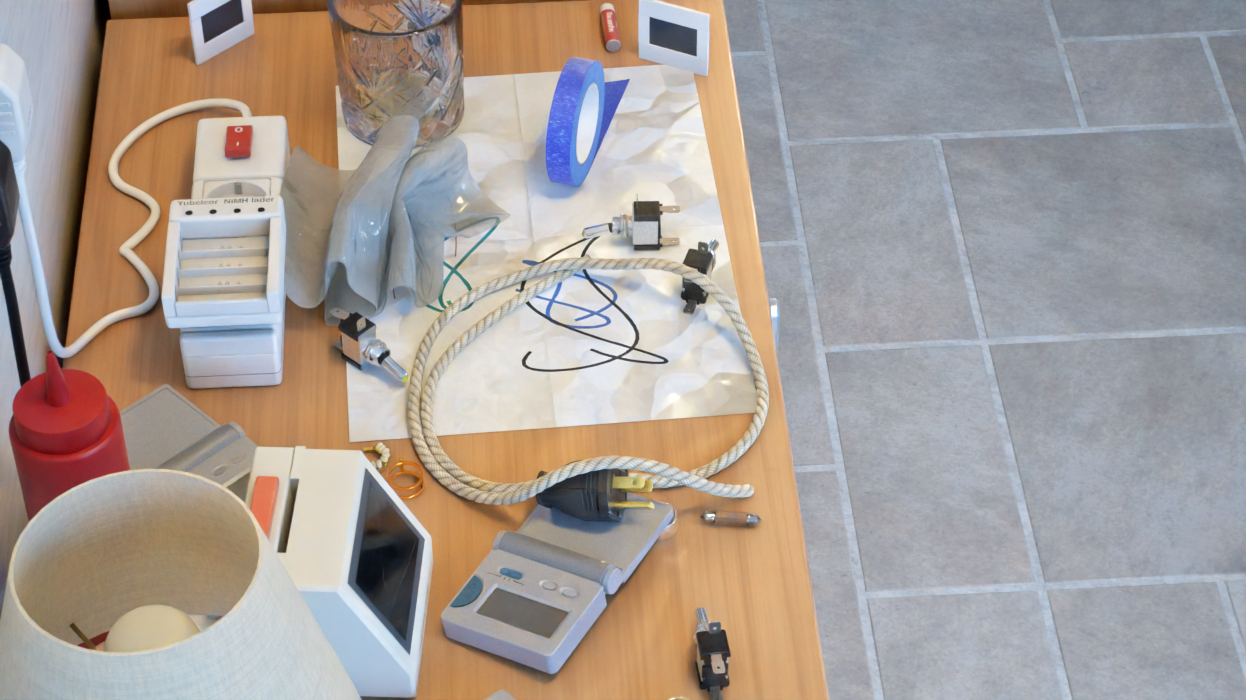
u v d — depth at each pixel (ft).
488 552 4.892
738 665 4.693
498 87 5.885
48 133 5.483
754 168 9.582
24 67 4.528
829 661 7.929
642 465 4.803
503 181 5.652
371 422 5.135
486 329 5.308
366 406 5.166
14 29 5.147
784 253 9.250
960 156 9.622
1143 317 8.998
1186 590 8.118
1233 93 9.873
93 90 6.127
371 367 5.245
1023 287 9.113
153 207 5.574
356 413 5.153
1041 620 8.037
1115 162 9.590
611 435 5.106
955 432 8.613
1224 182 9.504
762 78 9.961
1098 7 10.265
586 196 5.614
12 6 5.137
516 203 5.600
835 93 9.894
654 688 4.658
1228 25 10.174
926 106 9.832
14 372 4.983
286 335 5.316
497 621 4.692
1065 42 10.110
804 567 4.858
